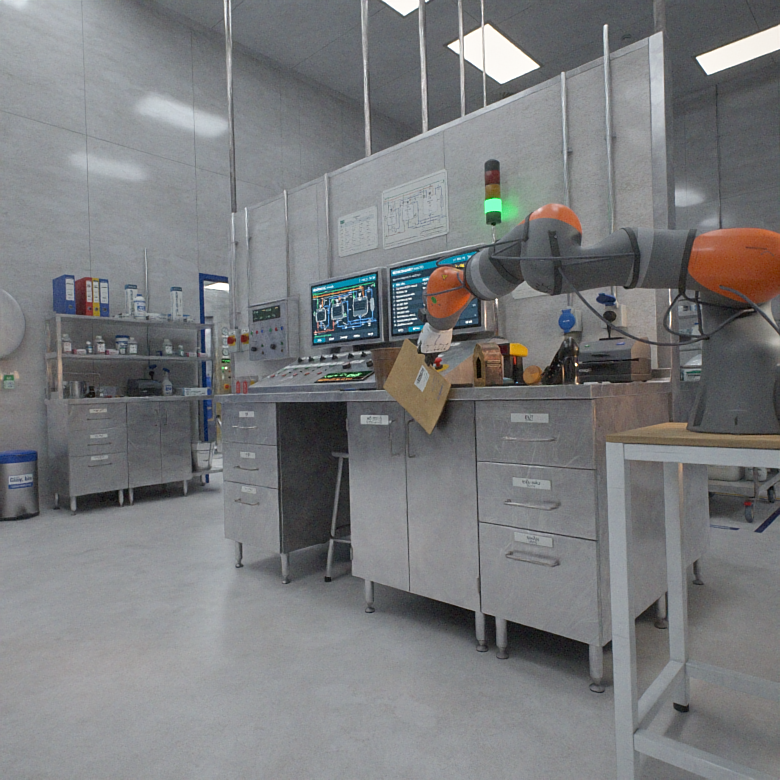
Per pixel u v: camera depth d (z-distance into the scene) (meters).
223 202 6.036
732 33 6.285
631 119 2.197
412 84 7.111
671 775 1.308
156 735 1.519
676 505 1.550
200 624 2.239
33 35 4.767
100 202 5.122
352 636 2.087
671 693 1.455
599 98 2.280
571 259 1.257
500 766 1.353
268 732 1.515
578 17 5.920
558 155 2.402
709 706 1.579
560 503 1.684
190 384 5.713
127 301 5.092
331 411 2.884
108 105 5.195
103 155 5.151
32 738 1.525
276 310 3.592
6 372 4.561
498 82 7.106
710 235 1.214
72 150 4.963
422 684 1.736
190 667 1.889
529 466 1.751
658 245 1.259
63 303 4.576
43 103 4.807
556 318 2.421
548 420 1.703
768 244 1.154
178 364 5.625
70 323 4.916
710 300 1.307
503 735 1.472
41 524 4.126
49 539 3.677
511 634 2.066
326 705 1.636
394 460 2.133
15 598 2.603
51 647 2.077
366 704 1.635
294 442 2.708
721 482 3.861
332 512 2.874
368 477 2.229
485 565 1.867
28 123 4.722
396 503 2.130
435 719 1.551
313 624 2.205
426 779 1.316
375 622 2.207
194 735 1.513
